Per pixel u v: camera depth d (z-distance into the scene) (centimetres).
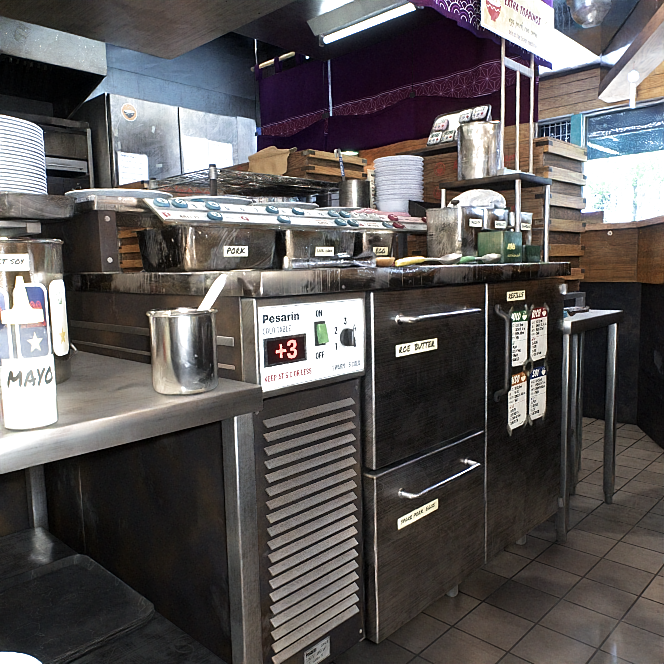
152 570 128.7
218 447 106.6
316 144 355.5
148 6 215.1
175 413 83.5
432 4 172.0
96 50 371.1
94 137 403.3
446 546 140.6
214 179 210.4
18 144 122.2
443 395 135.6
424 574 134.6
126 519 135.0
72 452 73.4
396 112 312.0
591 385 340.5
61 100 423.6
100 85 459.8
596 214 328.8
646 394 308.4
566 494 189.4
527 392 166.4
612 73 427.8
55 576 132.4
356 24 269.9
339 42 310.9
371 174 253.5
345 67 338.9
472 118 245.5
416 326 126.4
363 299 115.0
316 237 158.7
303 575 110.7
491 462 153.9
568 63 487.6
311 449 109.4
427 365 130.3
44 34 348.6
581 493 232.5
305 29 292.8
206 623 115.4
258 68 386.1
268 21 282.1
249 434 94.8
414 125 310.1
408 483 127.9
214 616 113.1
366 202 243.3
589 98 498.2
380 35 302.8
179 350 87.0
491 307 148.9
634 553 184.3
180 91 509.6
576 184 239.7
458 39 290.0
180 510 118.0
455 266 132.9
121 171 392.8
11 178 119.9
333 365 110.0
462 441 142.9
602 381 336.0
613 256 322.5
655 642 141.4
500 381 154.7
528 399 167.1
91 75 388.8
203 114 435.1
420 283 123.7
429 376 131.1
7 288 90.3
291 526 106.1
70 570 134.9
